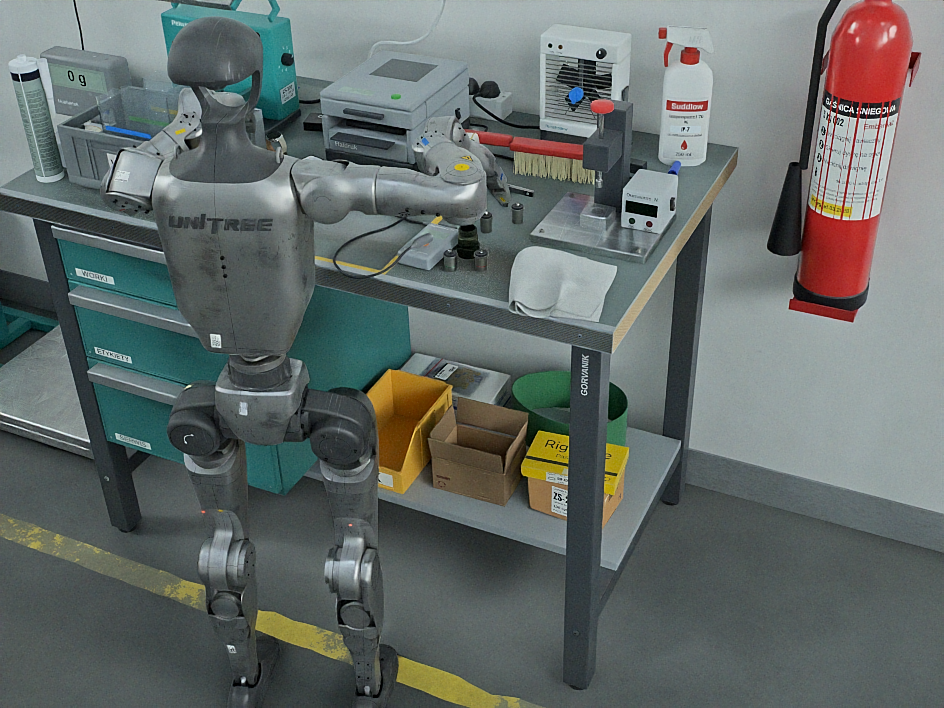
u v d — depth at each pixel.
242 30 1.568
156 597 2.532
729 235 2.419
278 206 1.627
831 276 2.194
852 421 2.522
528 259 1.899
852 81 1.994
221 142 1.615
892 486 2.563
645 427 2.770
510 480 2.444
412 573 2.573
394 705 2.283
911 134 2.155
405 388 2.649
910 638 2.390
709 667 2.341
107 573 2.594
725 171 2.230
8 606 2.521
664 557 2.596
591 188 2.159
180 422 1.888
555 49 2.177
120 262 2.216
